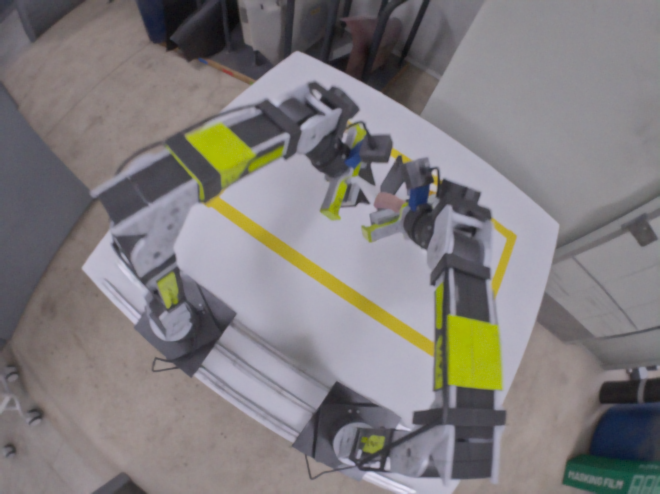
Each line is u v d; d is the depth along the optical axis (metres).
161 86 1.706
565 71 0.576
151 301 0.494
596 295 1.056
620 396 1.257
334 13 1.185
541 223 0.911
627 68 0.420
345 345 0.703
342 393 0.642
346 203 0.527
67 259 1.281
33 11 1.436
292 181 0.815
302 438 0.597
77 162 1.455
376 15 1.863
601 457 1.107
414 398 0.682
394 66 1.967
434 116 1.016
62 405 1.038
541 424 1.361
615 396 1.303
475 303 0.317
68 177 1.143
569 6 0.417
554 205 0.968
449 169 0.909
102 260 0.670
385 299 0.751
